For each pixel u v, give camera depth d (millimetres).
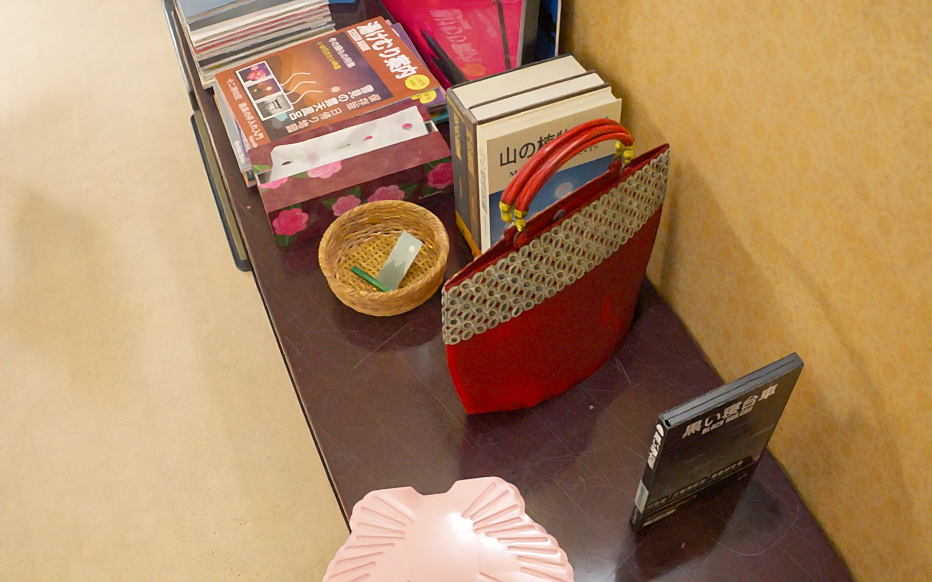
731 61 693
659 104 837
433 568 718
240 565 1549
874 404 655
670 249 925
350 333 962
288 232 1035
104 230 2112
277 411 1758
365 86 1165
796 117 637
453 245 1034
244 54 1238
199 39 1214
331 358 942
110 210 2156
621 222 818
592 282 833
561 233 767
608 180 804
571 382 897
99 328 1915
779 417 742
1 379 1835
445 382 916
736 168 747
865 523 713
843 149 595
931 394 580
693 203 843
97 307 1954
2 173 2292
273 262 1032
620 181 788
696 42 732
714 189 796
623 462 846
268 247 1048
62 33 2741
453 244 1035
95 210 2161
